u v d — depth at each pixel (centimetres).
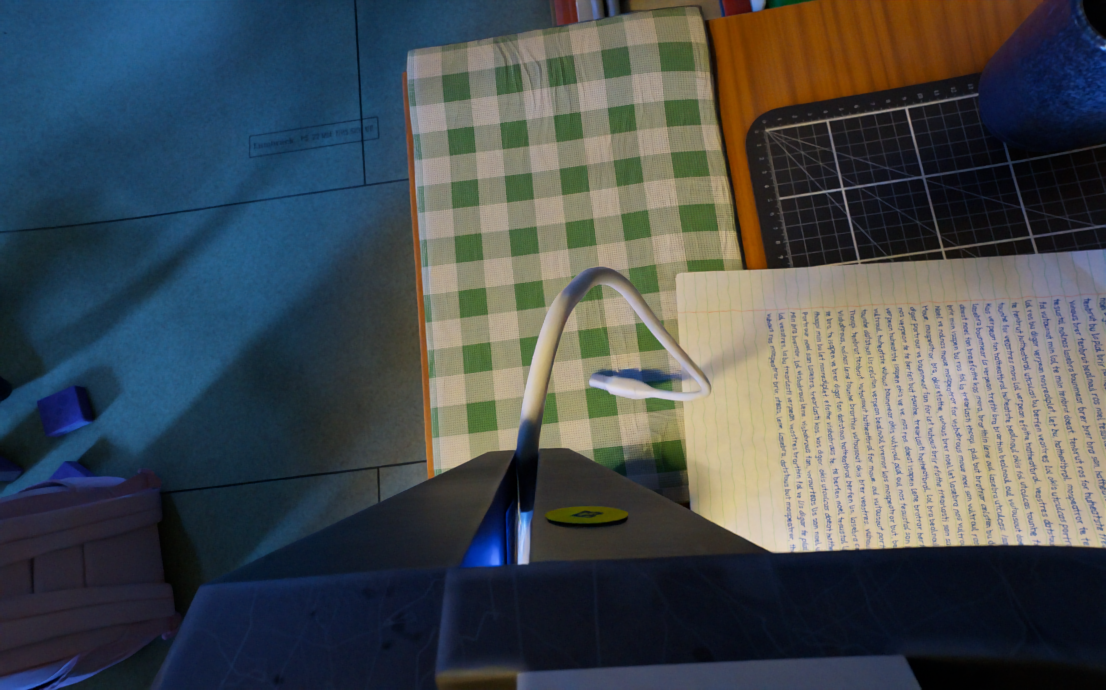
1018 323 38.2
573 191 42.9
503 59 44.8
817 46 43.9
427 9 143.7
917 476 36.9
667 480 38.1
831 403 38.3
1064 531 35.6
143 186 141.4
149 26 150.3
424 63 45.6
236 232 136.5
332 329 129.4
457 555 5.1
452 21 142.4
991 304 38.6
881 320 39.1
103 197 141.8
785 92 43.4
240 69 145.5
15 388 133.7
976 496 36.4
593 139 43.5
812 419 38.2
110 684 118.8
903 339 38.7
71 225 141.1
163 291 135.3
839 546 36.6
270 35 146.6
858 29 43.8
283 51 145.3
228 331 131.7
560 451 13.3
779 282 40.3
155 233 138.5
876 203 40.8
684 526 5.8
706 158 42.5
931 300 39.0
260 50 146.0
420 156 44.6
